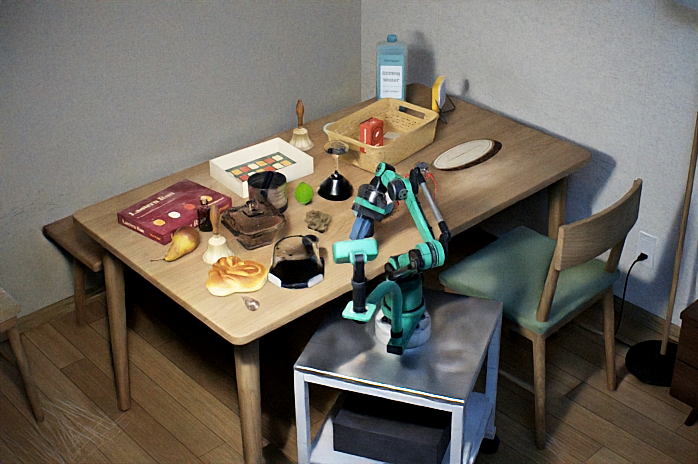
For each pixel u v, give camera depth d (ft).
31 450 9.928
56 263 11.734
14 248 11.272
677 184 11.019
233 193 9.943
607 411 10.561
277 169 10.347
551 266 9.237
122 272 9.806
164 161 12.392
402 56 11.275
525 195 10.062
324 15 13.487
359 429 8.811
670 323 10.982
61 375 10.992
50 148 11.213
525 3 11.815
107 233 9.248
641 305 11.884
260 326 8.026
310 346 8.687
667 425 10.354
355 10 13.855
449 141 10.996
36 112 10.951
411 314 8.584
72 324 11.833
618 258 10.201
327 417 9.497
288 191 9.989
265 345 11.550
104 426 10.279
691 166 10.169
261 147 10.561
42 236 11.487
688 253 11.177
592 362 11.298
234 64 12.687
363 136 10.494
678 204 11.086
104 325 11.831
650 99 10.952
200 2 12.031
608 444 10.112
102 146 11.693
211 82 12.523
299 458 8.880
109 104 11.584
